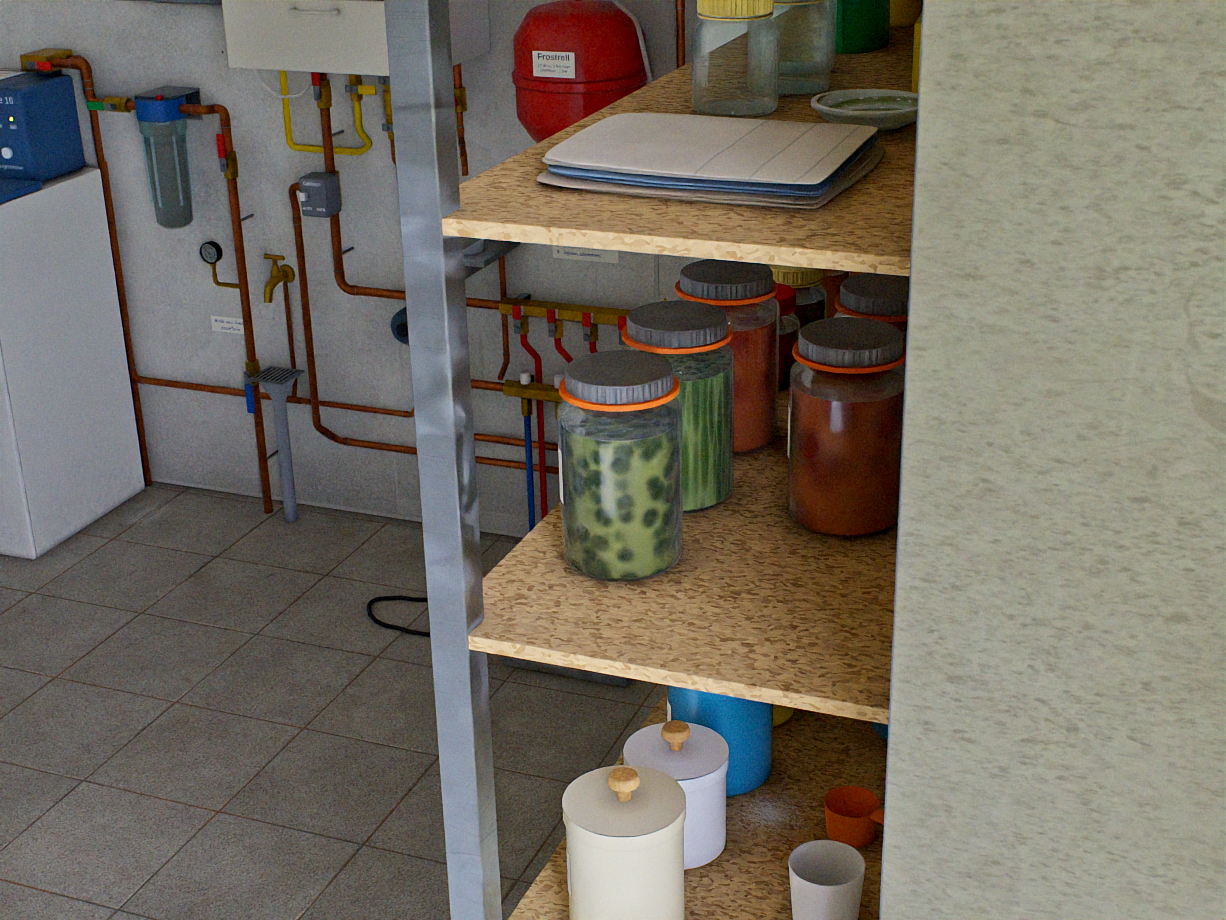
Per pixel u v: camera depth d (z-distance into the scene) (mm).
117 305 4317
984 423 894
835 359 1359
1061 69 813
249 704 3503
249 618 3845
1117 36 798
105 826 3120
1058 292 853
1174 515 875
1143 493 876
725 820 1580
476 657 1297
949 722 968
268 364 4287
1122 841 956
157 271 4306
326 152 3902
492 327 4008
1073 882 977
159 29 4037
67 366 4165
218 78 4028
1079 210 835
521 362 4014
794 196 1158
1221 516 866
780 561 1380
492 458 4129
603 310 3795
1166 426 859
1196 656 899
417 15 1102
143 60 4086
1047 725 946
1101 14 797
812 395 1383
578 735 3368
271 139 4037
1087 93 813
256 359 4221
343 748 3343
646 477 1317
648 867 1411
